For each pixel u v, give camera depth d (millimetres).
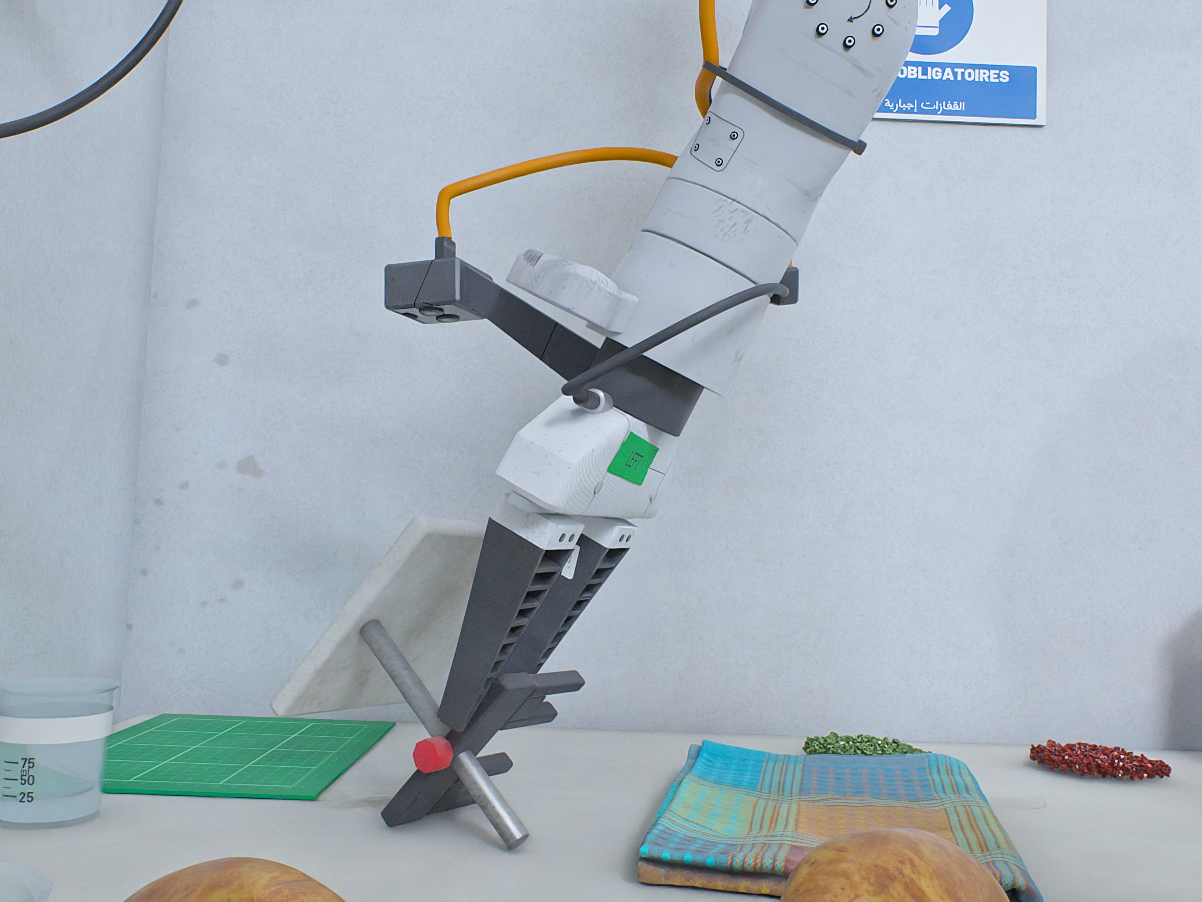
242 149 872
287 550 847
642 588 849
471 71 880
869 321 869
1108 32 891
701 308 474
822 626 849
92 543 779
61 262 718
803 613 850
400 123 875
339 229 868
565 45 883
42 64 684
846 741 763
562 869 475
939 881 324
